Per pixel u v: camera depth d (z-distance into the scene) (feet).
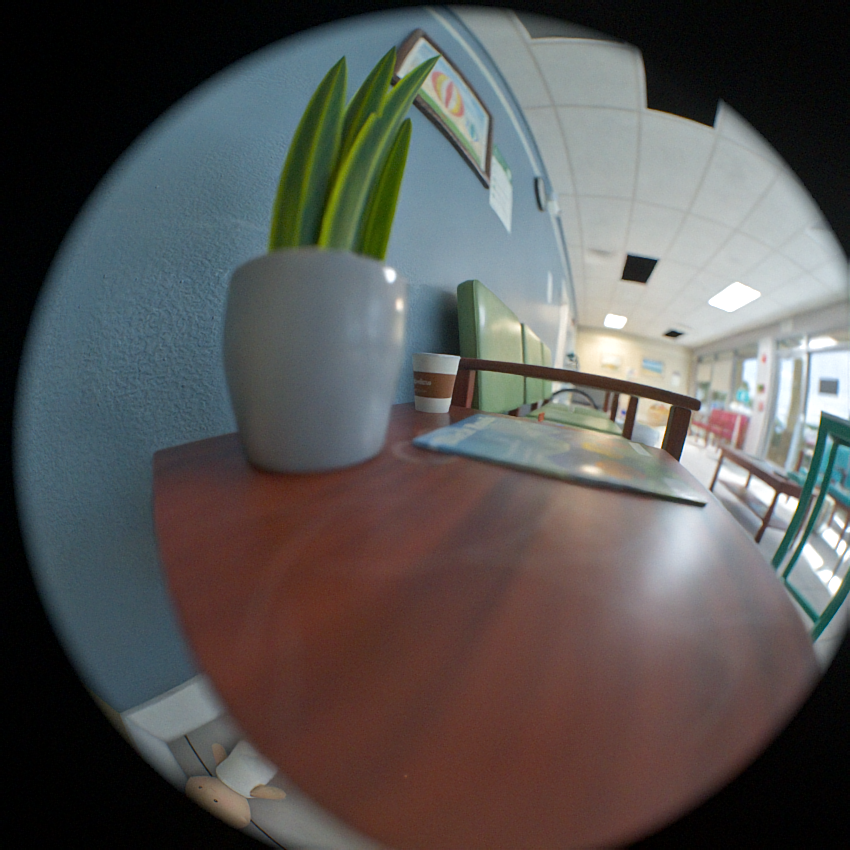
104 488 0.347
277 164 0.552
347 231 0.462
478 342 2.091
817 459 0.630
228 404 0.865
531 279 4.666
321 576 0.250
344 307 0.398
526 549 0.340
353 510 0.396
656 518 0.422
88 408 0.259
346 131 0.306
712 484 4.911
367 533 0.344
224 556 0.230
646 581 0.259
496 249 2.874
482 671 0.165
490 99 1.494
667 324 14.961
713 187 1.843
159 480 0.329
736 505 4.106
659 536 0.359
